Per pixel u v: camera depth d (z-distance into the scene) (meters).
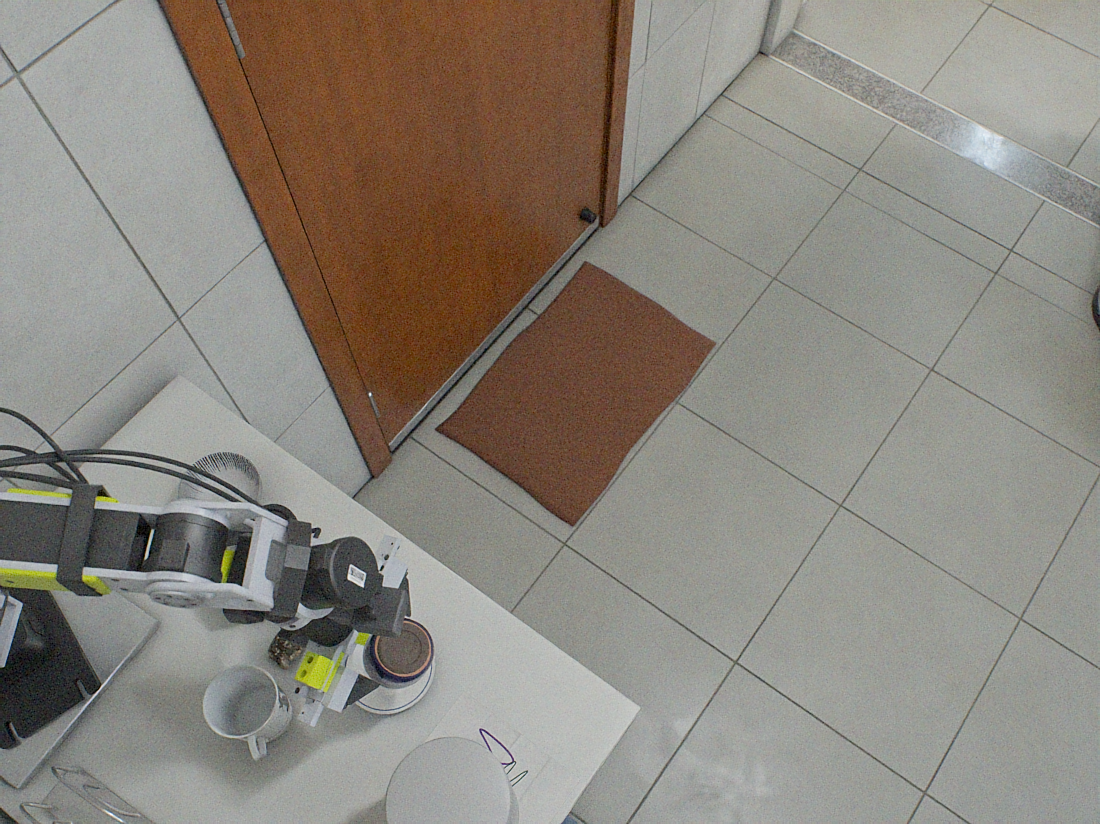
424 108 1.435
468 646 1.132
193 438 1.235
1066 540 2.022
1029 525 2.034
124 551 0.722
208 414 1.250
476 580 1.953
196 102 1.063
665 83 2.164
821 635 1.923
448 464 2.061
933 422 2.132
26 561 0.706
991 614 1.950
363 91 1.294
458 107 1.511
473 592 1.159
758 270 2.291
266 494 1.205
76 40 0.900
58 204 0.988
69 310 1.080
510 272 2.042
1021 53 2.612
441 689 1.110
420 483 2.039
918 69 2.578
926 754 1.832
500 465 2.049
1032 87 2.560
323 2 1.139
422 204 1.586
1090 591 1.976
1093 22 2.669
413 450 2.070
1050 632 1.938
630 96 2.042
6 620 1.028
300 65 1.166
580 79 1.806
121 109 0.986
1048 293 2.284
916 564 1.991
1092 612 1.958
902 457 2.094
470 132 1.584
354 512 1.198
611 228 2.331
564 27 1.646
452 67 1.436
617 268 2.282
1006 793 1.806
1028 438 2.121
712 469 2.070
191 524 0.729
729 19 2.269
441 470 2.053
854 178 2.416
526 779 1.071
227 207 1.200
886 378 2.175
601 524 2.010
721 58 2.373
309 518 1.193
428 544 1.983
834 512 2.036
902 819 1.782
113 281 1.111
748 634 1.920
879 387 2.165
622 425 2.100
